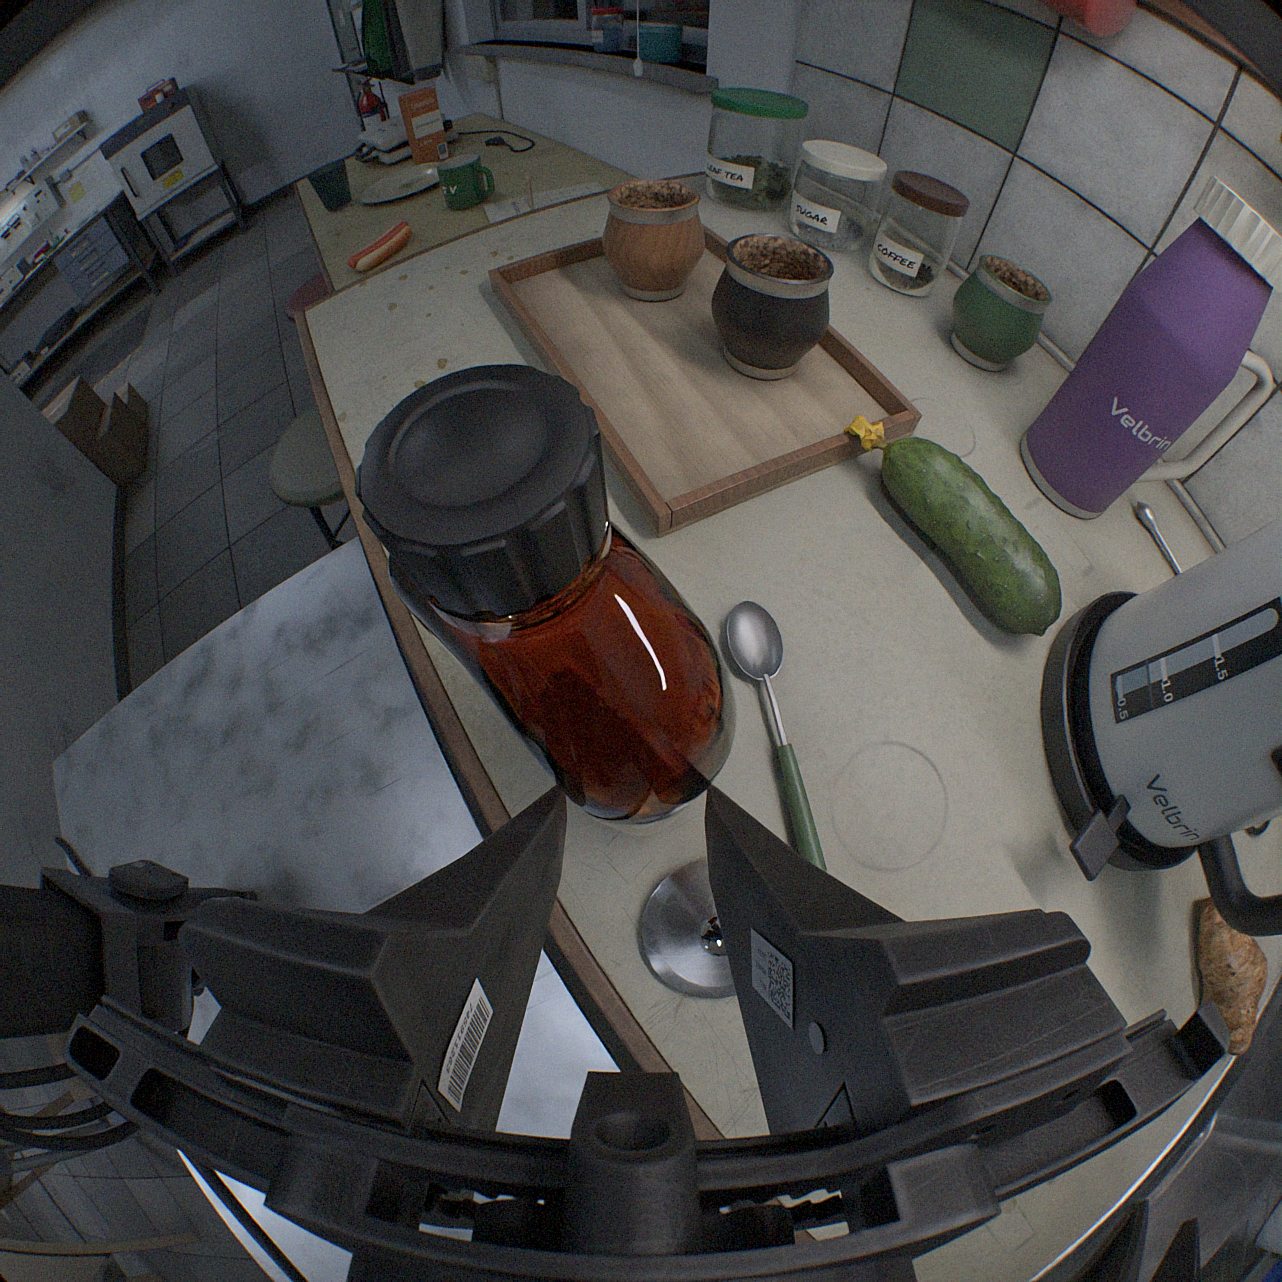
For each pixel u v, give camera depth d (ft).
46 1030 0.249
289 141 7.118
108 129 3.318
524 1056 0.783
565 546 0.212
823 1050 0.182
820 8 0.882
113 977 0.382
